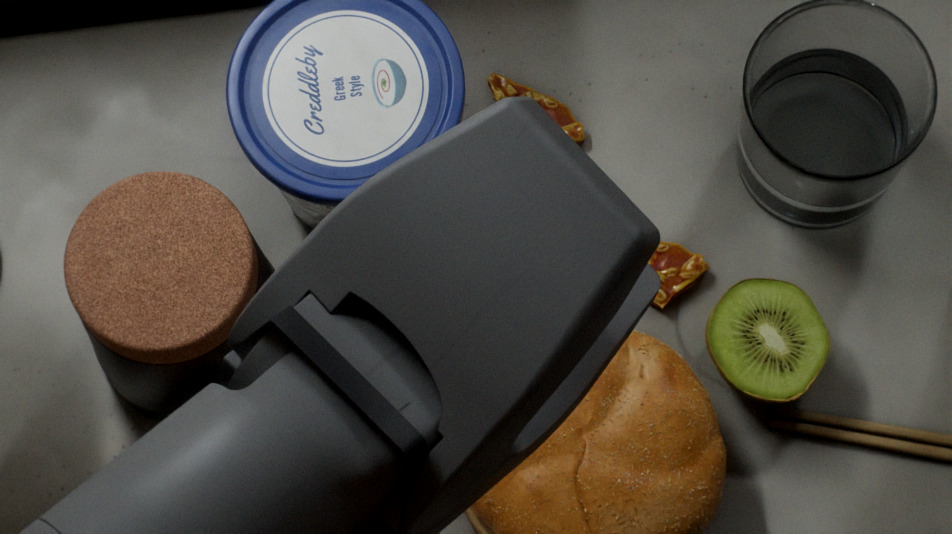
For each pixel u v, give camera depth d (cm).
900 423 107.2
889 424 107.2
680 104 111.3
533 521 101.1
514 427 72.5
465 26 112.4
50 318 108.6
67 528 70.1
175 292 96.3
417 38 100.5
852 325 108.4
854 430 107.1
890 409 107.4
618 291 71.9
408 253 71.9
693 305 108.7
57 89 111.6
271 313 73.6
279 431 71.3
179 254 96.8
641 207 110.0
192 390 101.4
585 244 71.2
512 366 70.9
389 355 72.6
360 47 100.4
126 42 112.2
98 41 112.2
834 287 108.9
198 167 110.5
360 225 72.3
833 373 107.8
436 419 72.0
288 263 73.2
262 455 70.9
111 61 111.9
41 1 115.7
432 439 72.0
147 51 112.1
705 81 111.6
